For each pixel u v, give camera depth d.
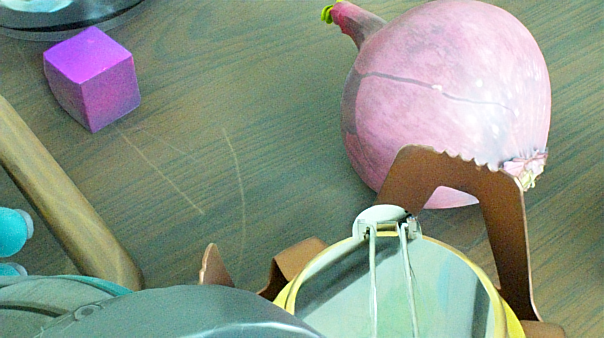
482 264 0.311
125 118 0.368
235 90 0.379
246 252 0.318
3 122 0.307
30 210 0.335
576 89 0.373
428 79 0.282
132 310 0.109
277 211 0.331
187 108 0.372
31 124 0.368
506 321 0.231
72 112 0.364
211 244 0.232
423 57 0.285
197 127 0.363
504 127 0.284
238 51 0.397
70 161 0.352
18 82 0.386
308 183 0.340
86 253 0.268
